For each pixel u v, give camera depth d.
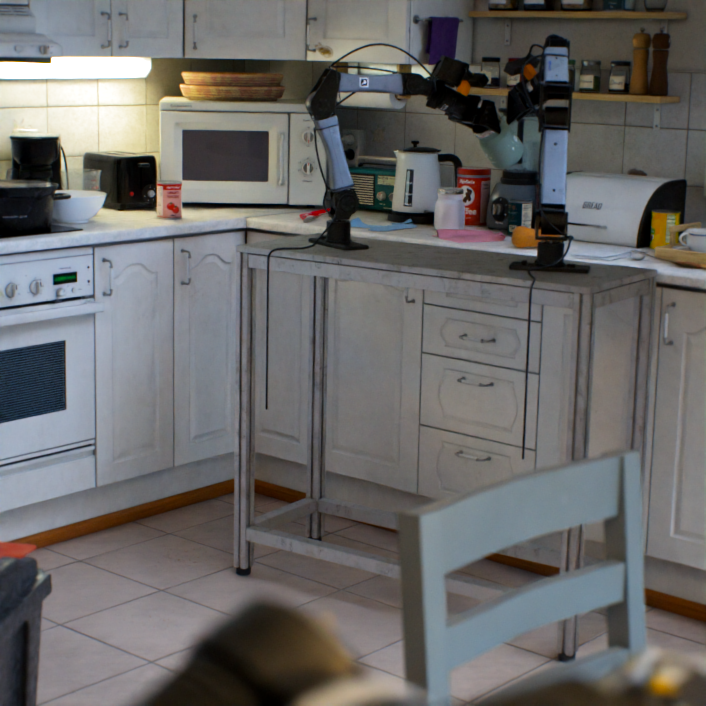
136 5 4.655
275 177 4.931
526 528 1.812
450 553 1.698
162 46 4.756
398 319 4.411
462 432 4.311
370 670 3.606
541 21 4.665
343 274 3.870
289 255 3.956
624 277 3.645
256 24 4.823
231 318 4.771
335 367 4.600
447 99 4.044
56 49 4.248
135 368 4.501
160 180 4.908
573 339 3.528
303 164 4.907
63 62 4.797
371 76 3.995
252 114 4.885
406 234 4.388
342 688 0.544
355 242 4.086
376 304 4.456
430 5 4.649
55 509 4.442
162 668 3.593
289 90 5.367
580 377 3.533
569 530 3.617
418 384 4.393
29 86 4.804
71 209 4.418
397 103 4.736
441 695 1.680
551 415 4.106
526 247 4.167
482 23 4.807
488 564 4.351
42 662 3.613
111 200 4.827
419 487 4.442
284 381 4.742
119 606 3.973
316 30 4.811
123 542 4.471
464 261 3.851
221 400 4.791
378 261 3.819
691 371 3.813
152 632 3.805
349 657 0.570
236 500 4.184
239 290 4.067
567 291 3.519
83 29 4.520
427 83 4.020
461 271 3.685
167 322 4.570
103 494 4.572
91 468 4.429
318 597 4.068
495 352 4.201
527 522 1.811
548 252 3.705
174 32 4.784
